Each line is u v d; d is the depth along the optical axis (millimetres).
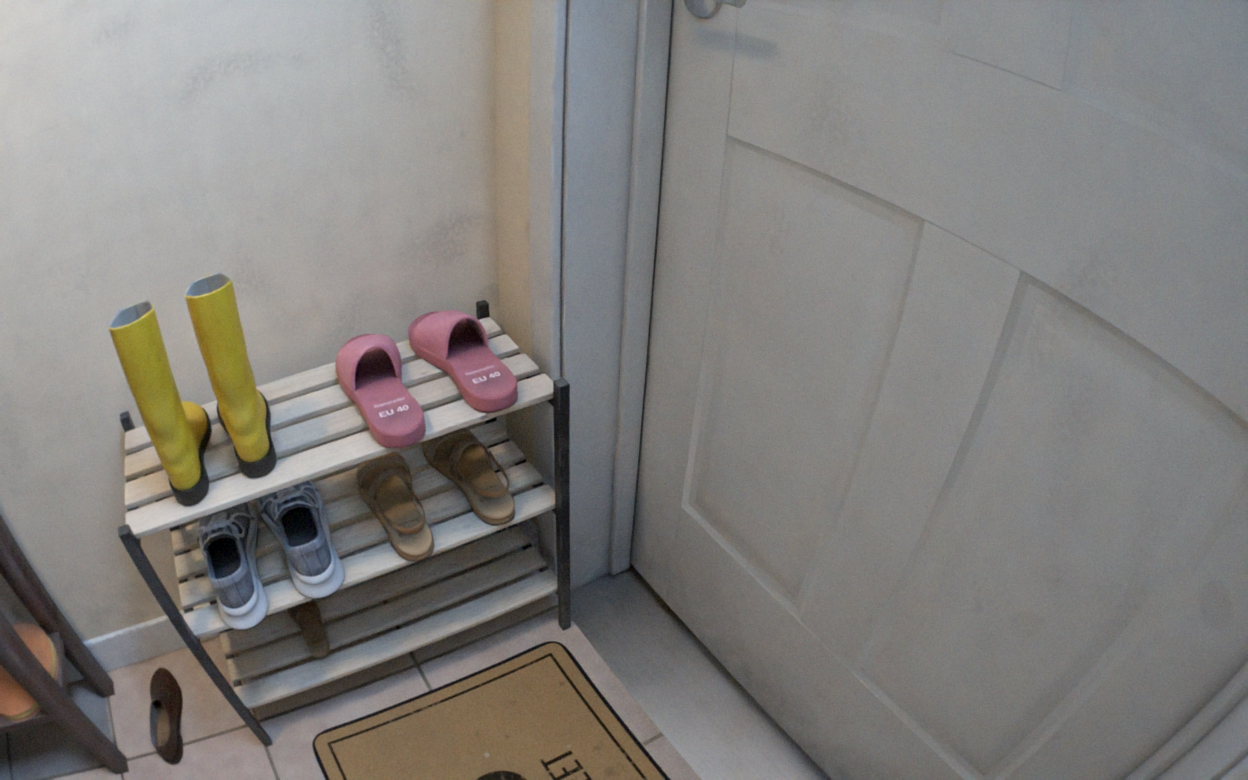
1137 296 370
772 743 932
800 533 791
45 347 629
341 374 811
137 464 683
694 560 1021
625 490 1091
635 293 886
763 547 863
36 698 576
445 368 863
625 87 727
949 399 556
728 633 998
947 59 442
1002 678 561
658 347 935
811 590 800
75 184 567
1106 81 336
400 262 904
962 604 594
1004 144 430
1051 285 435
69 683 837
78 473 734
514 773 880
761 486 832
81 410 702
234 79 636
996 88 416
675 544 1057
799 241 659
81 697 823
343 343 915
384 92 760
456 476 963
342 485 957
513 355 929
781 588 862
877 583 695
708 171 738
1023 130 410
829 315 656
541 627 1117
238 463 683
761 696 967
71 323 644
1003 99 415
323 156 760
